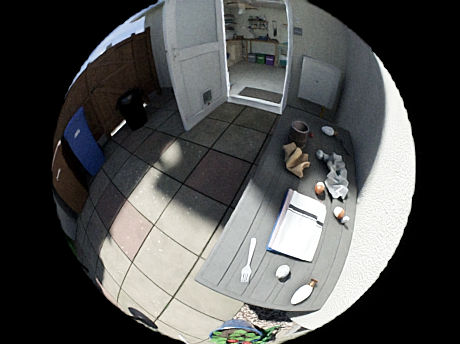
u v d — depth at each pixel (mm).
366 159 537
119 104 1378
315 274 348
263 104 1995
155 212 1101
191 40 996
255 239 461
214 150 1494
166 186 1254
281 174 617
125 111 1515
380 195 325
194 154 1469
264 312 581
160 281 734
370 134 511
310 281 334
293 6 472
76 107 806
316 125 825
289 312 435
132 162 1452
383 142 358
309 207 499
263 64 3658
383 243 167
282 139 745
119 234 936
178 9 508
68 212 670
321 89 1140
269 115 1836
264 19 2384
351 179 574
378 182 369
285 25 2255
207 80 1542
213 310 610
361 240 343
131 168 1399
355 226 452
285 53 3308
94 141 1191
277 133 774
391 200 225
